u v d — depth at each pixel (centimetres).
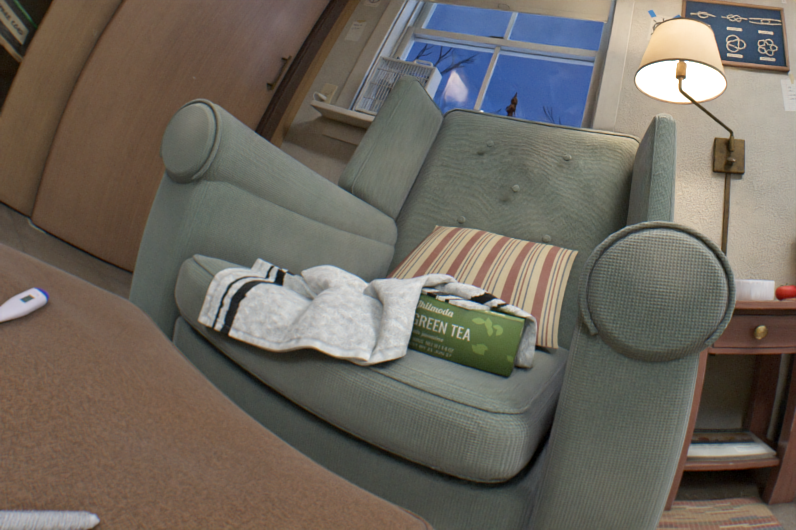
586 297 34.4
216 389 16.2
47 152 42.9
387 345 29.7
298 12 156.6
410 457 21.2
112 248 56.8
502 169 110.0
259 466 8.7
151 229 34.4
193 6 104.8
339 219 70.8
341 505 8.8
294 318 30.3
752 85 156.1
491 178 108.1
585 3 189.5
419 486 19.8
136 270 29.1
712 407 84.0
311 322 29.0
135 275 28.5
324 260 64.6
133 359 10.2
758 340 70.6
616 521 17.3
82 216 48.9
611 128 146.8
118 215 64.3
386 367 28.6
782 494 39.2
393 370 28.4
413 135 108.9
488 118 124.6
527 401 30.6
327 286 38.0
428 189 105.0
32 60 42.4
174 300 29.3
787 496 38.3
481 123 122.8
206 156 42.5
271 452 11.3
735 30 172.0
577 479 21.6
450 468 20.5
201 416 10.3
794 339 69.3
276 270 39.5
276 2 143.8
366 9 191.5
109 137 68.1
